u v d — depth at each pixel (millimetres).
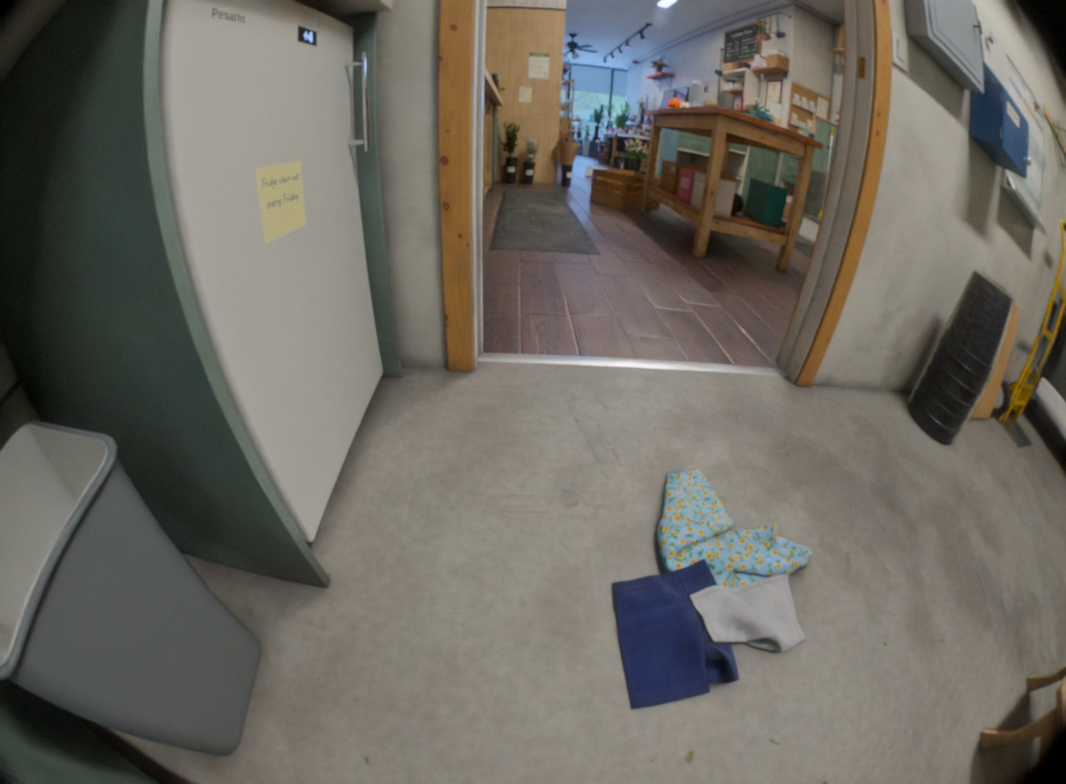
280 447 495
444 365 1046
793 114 2994
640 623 517
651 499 723
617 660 482
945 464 751
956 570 472
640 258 1916
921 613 429
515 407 931
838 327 933
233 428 344
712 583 549
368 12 481
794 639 460
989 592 382
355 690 427
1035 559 356
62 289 226
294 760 323
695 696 425
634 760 359
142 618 227
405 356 1029
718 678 433
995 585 386
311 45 385
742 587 548
